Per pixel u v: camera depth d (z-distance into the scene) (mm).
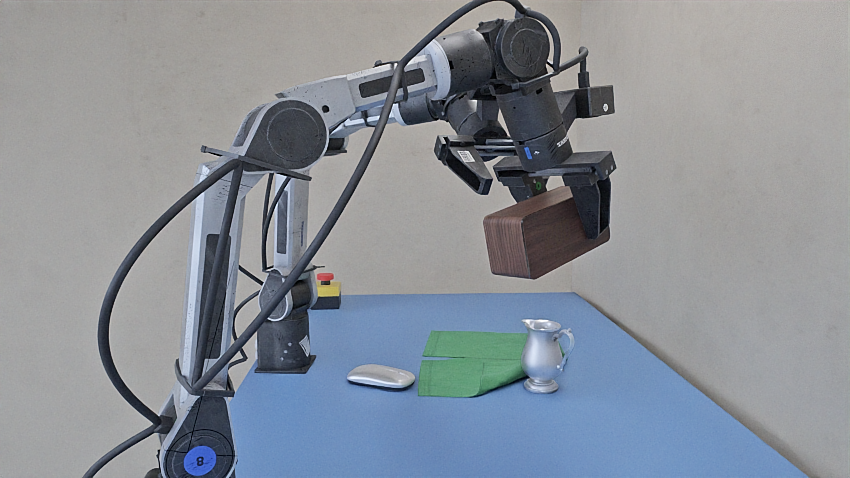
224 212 513
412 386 1040
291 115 535
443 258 1819
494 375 1040
